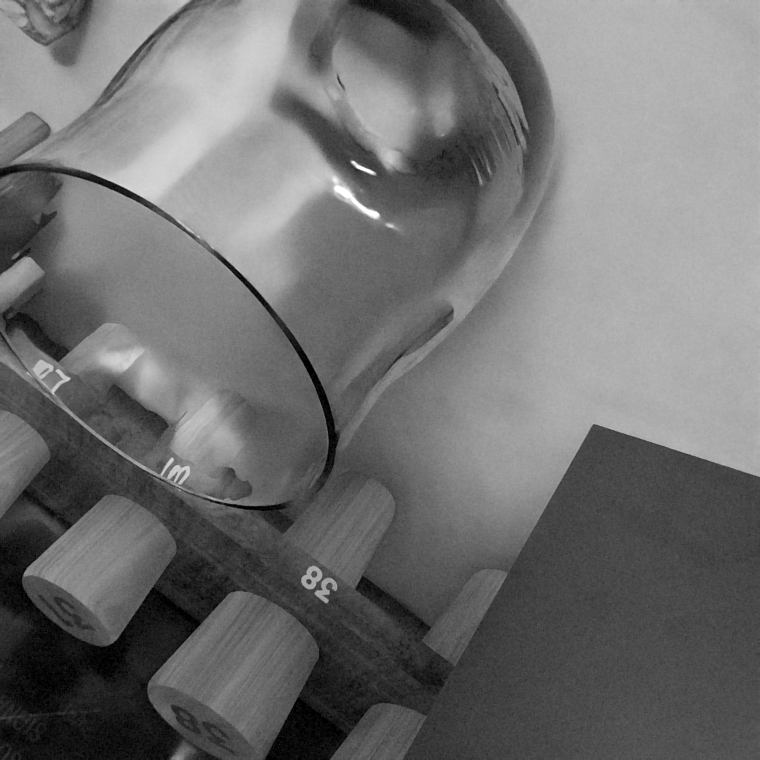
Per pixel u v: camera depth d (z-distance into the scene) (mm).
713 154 223
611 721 236
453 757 233
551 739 234
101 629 292
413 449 347
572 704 239
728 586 257
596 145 235
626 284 257
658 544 267
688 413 276
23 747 442
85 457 301
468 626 328
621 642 249
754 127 214
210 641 296
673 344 263
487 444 326
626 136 230
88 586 286
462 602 338
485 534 360
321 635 303
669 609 254
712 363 261
